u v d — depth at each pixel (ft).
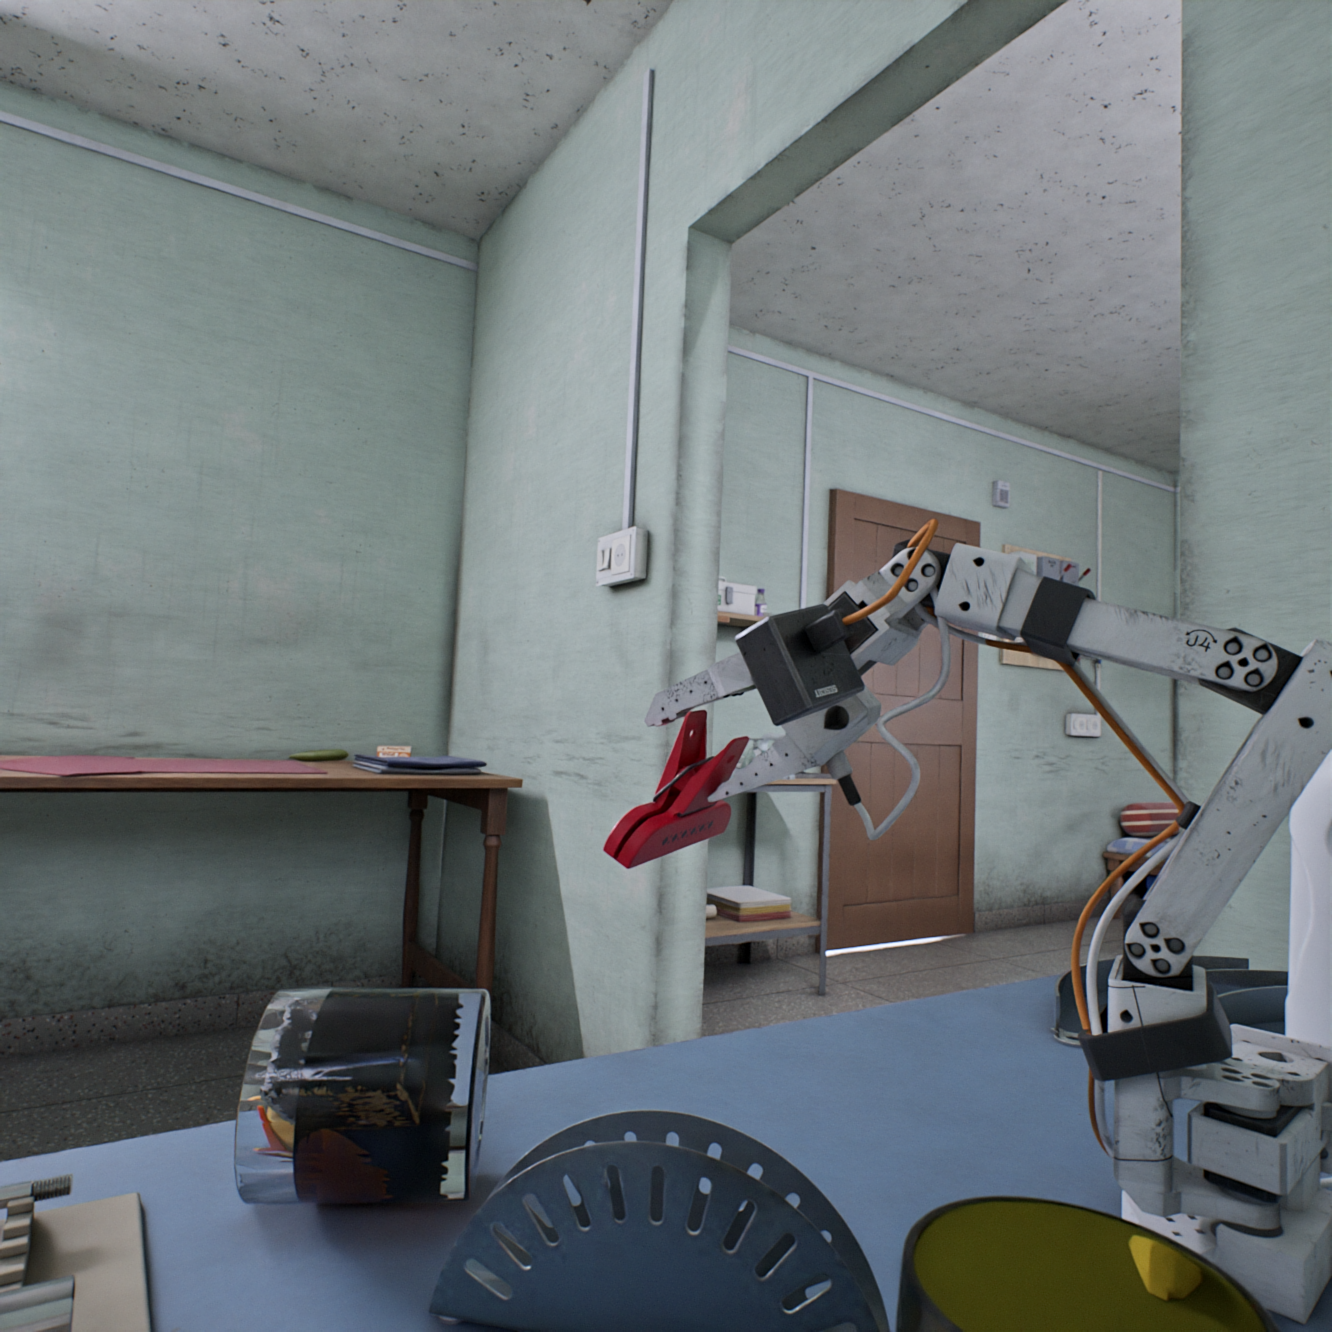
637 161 7.251
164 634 8.664
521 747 8.347
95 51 7.744
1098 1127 1.255
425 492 10.080
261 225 9.267
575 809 7.328
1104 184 8.979
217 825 8.846
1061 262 10.471
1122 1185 1.164
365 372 9.774
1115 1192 1.360
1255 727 1.198
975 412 15.139
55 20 7.409
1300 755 1.098
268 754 9.117
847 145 5.522
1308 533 2.977
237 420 9.076
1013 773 15.316
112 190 8.573
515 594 8.759
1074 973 1.295
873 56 4.952
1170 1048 1.131
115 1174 1.288
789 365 12.939
